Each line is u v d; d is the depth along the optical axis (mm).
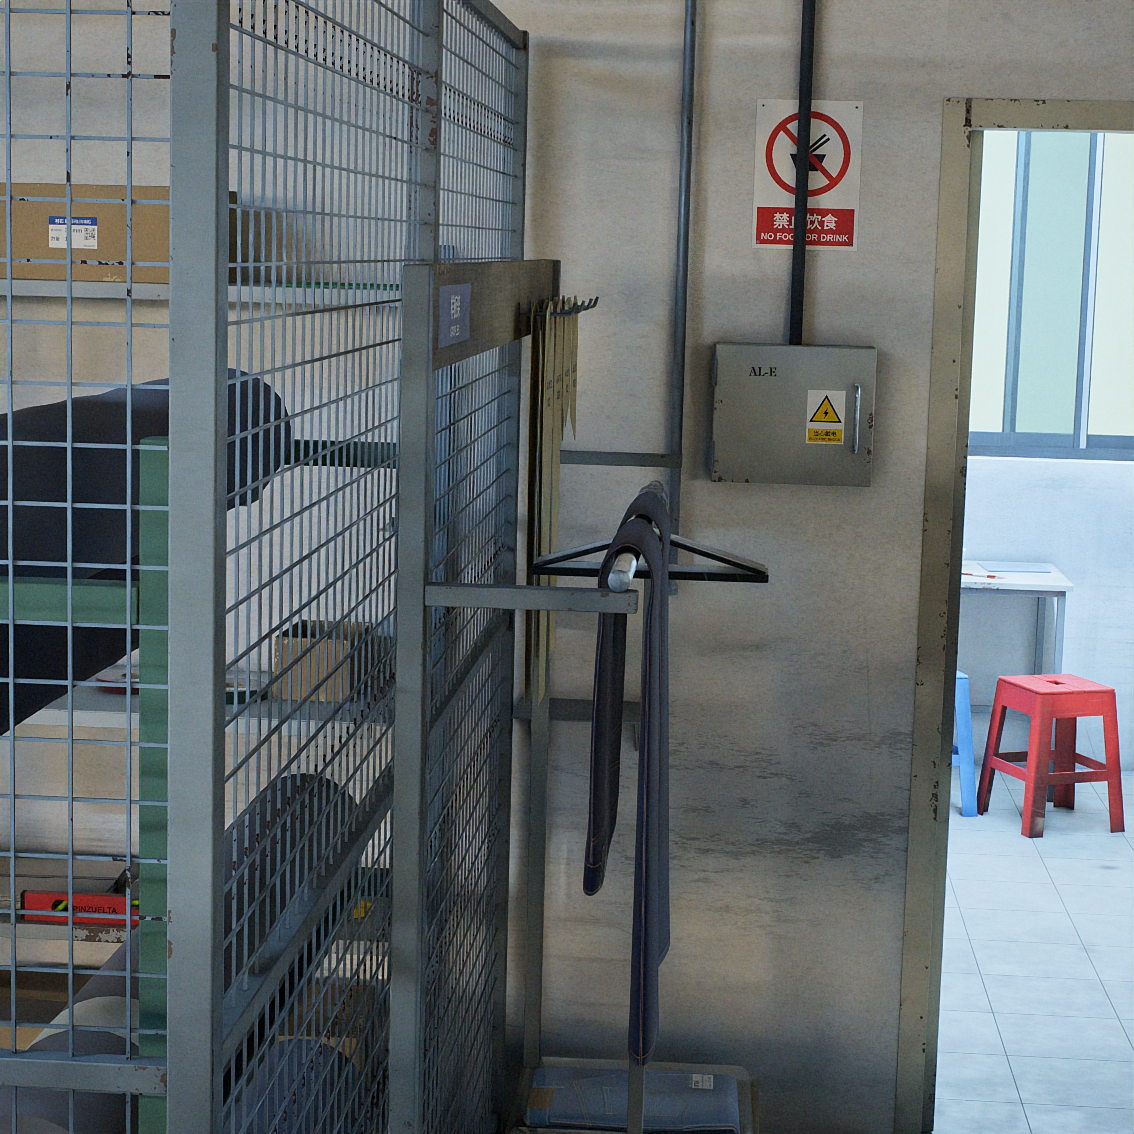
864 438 4319
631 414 4466
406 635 2495
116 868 4503
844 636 4491
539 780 4239
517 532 4515
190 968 1935
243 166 4461
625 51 4375
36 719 4165
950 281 4381
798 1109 4627
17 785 4665
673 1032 4626
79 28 4450
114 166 4481
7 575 2270
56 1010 4383
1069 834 7314
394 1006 2552
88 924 4226
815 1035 4603
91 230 4093
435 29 3096
